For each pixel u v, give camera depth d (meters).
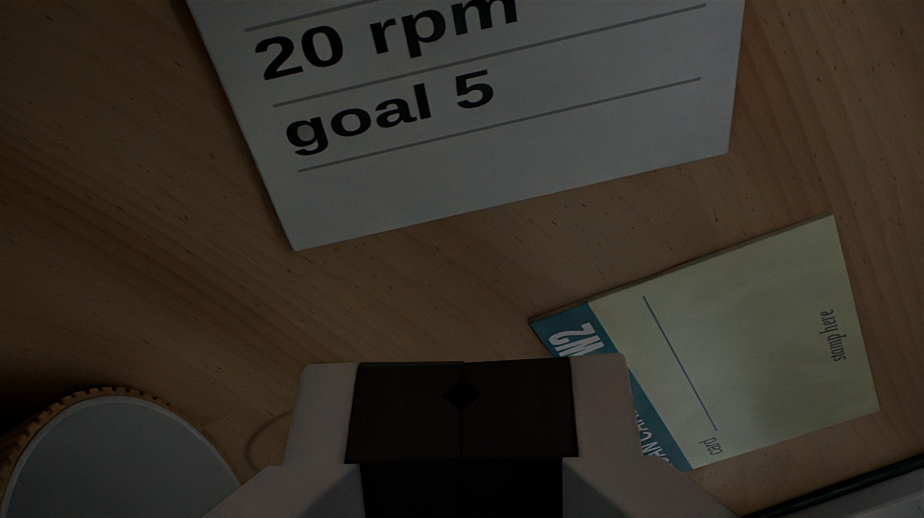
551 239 0.323
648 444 0.440
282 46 0.245
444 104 0.267
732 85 0.277
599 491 0.097
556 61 0.261
